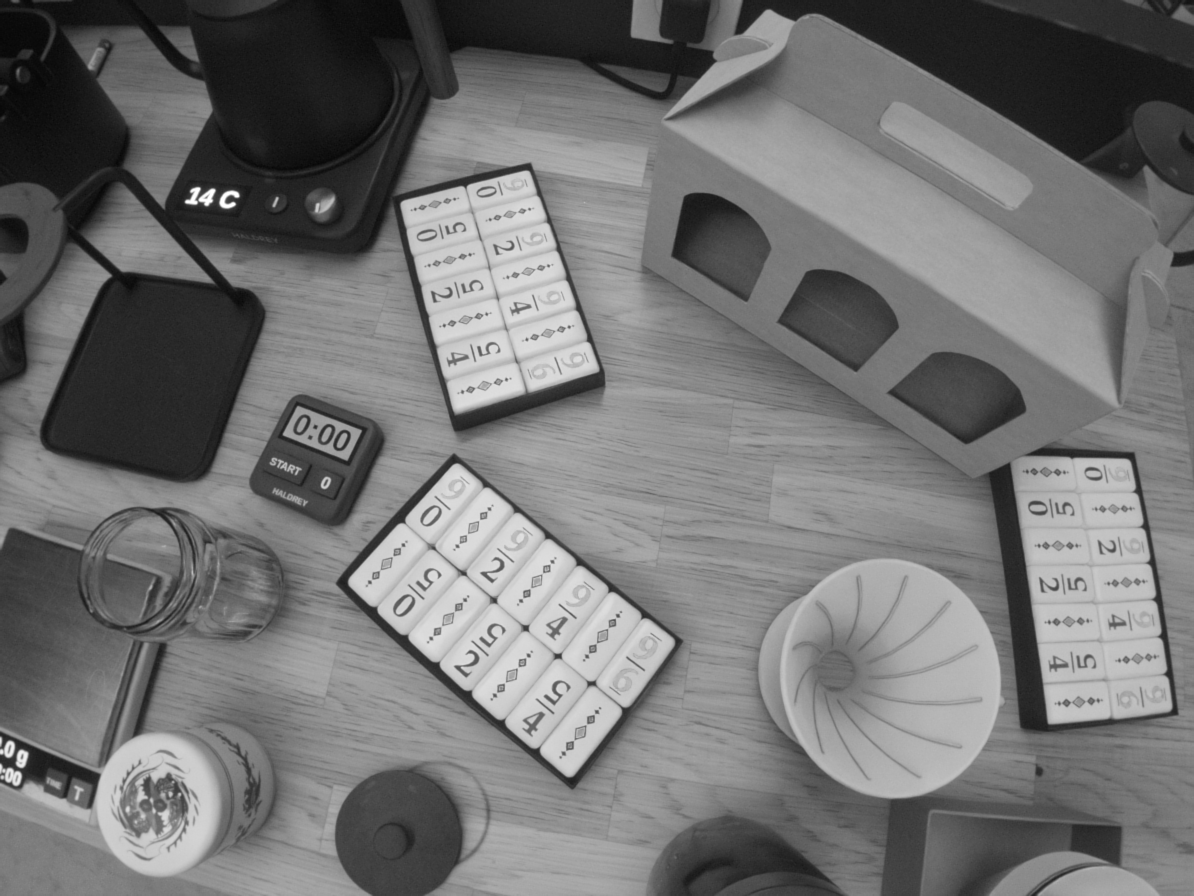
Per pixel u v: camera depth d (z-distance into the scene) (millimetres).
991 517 442
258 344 461
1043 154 292
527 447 445
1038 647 394
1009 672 410
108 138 485
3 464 424
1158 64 434
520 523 404
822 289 484
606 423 452
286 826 364
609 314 478
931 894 363
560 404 455
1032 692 391
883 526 438
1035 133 529
